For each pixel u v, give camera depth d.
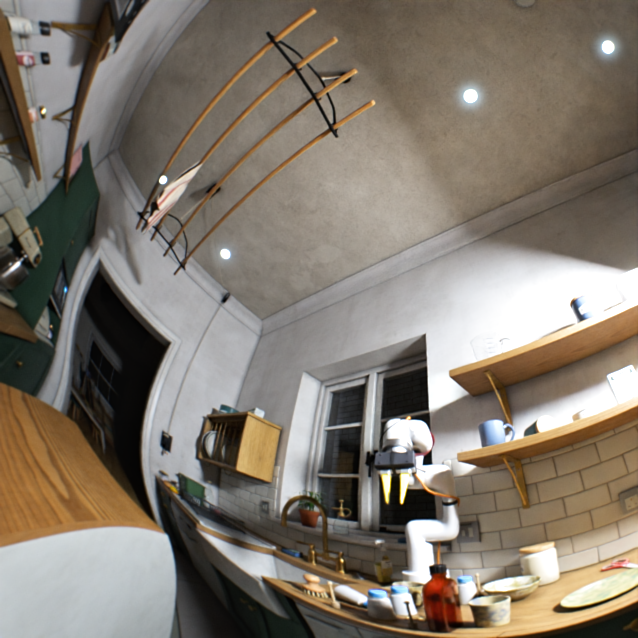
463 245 1.829
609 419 0.599
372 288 1.976
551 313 1.180
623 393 0.682
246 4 0.779
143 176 1.225
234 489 1.060
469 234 1.848
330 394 1.690
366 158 1.502
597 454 0.689
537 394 0.953
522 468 0.770
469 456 0.685
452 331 1.371
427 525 0.612
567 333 0.832
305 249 1.853
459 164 1.580
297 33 0.996
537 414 0.896
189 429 1.184
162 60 0.739
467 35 1.121
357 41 1.087
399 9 1.005
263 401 1.608
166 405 1.093
